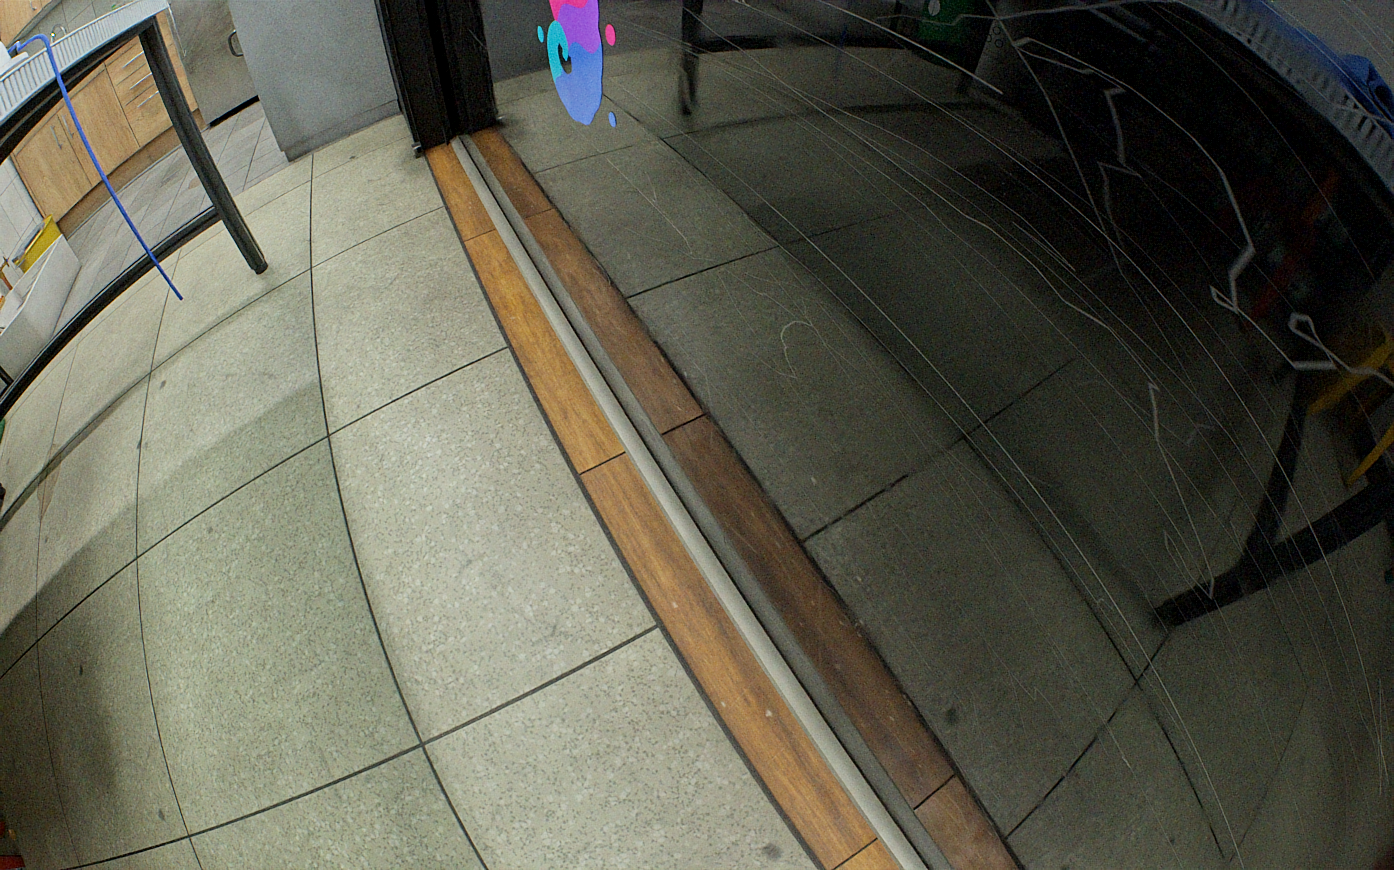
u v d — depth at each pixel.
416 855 0.450
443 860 0.453
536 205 0.689
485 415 0.744
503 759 0.525
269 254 0.925
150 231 1.033
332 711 0.520
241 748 0.466
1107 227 0.111
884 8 0.130
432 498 0.675
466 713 0.546
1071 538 0.172
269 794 0.445
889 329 0.219
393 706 0.537
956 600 0.257
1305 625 0.082
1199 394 0.105
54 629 0.440
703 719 0.569
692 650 0.608
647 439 0.707
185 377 0.745
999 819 0.295
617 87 0.318
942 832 0.399
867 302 0.223
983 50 0.112
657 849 0.491
